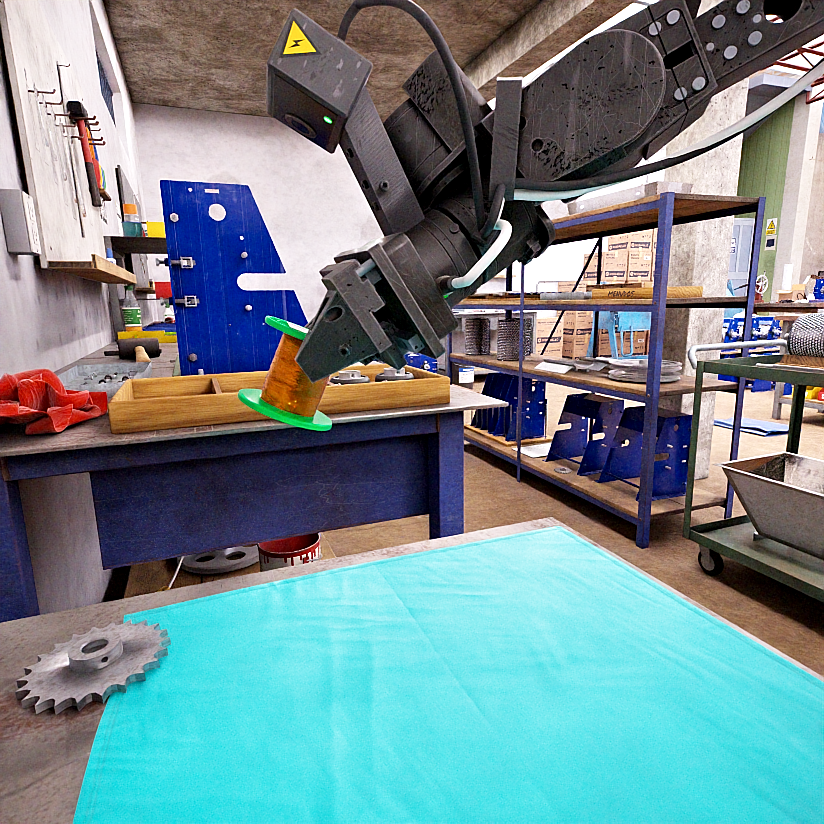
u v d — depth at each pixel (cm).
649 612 45.7
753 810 28.4
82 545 150.5
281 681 38.2
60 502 132.5
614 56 27.8
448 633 43.2
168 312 567.9
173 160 582.5
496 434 362.8
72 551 139.3
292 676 38.7
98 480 74.9
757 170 1117.8
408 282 30.5
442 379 83.3
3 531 67.2
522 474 331.6
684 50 29.0
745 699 35.9
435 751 32.1
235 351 110.1
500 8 391.1
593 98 28.4
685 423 248.9
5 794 30.3
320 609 46.9
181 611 47.2
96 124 187.3
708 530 218.1
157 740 33.3
